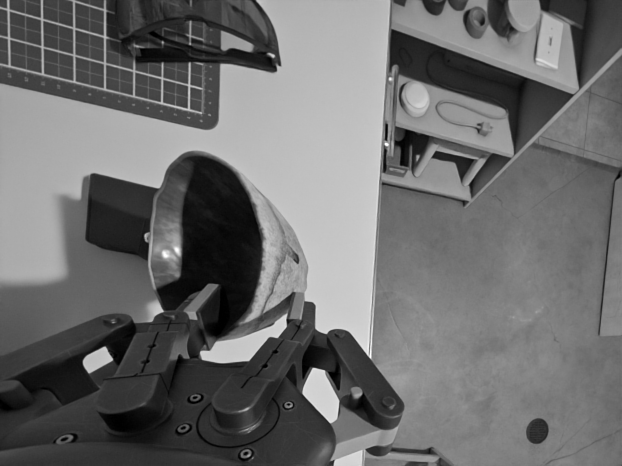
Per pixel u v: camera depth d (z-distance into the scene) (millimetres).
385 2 324
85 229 274
